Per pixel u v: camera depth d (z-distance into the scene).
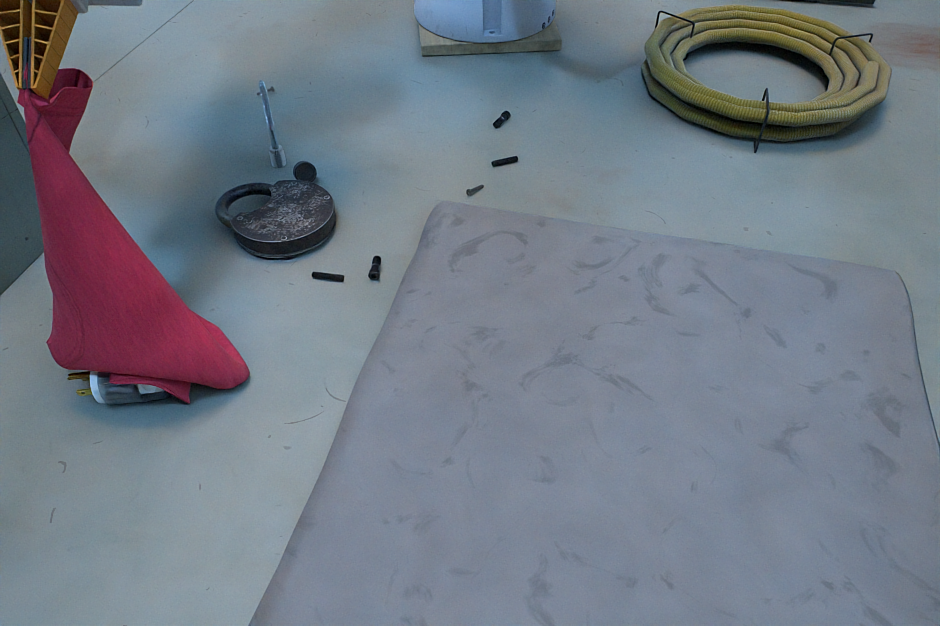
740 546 0.483
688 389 0.576
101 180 0.779
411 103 0.889
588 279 0.658
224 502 0.509
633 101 0.892
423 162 0.801
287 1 1.101
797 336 0.614
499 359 0.597
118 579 0.470
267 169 0.792
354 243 0.705
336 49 0.990
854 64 0.891
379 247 0.701
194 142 0.830
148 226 0.724
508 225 0.690
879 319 0.619
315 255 0.693
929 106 0.883
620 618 0.450
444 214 0.702
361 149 0.819
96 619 0.452
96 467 0.529
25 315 0.638
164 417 0.561
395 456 0.531
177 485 0.519
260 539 0.490
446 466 0.526
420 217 0.733
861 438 0.542
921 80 0.928
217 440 0.546
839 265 0.660
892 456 0.531
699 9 0.968
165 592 0.464
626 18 1.057
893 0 1.101
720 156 0.808
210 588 0.466
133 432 0.551
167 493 0.514
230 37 1.017
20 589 0.466
